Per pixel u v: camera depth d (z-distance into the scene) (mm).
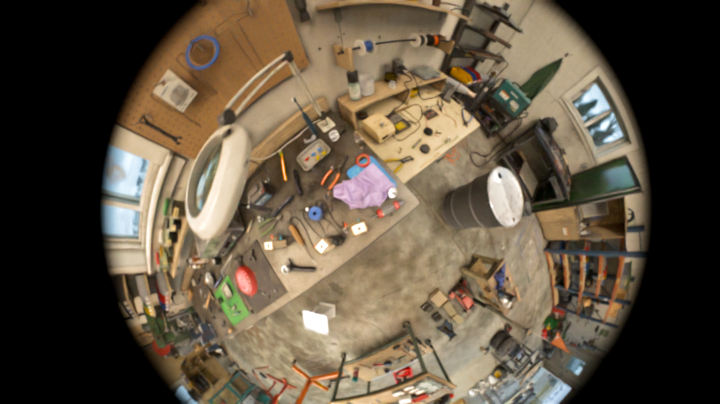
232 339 1008
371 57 425
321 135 568
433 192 1456
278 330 1168
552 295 1135
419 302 1280
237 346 985
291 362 1057
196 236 298
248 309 433
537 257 1313
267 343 1099
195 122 140
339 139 563
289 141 559
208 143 94
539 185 1348
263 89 274
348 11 152
